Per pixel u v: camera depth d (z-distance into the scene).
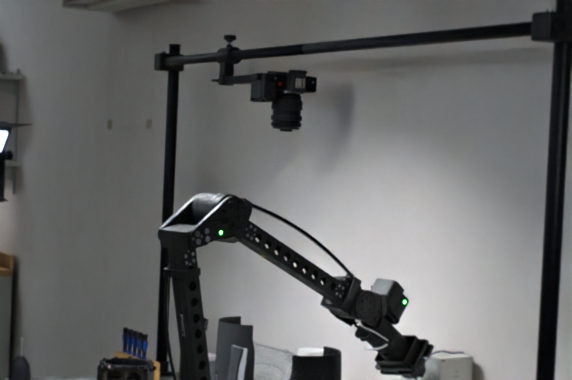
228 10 3.772
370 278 3.046
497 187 2.622
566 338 2.426
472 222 2.695
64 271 5.048
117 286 4.529
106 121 4.665
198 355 2.210
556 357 2.450
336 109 3.204
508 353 2.579
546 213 2.260
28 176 5.501
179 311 2.204
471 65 2.710
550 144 2.255
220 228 2.195
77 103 4.954
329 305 2.470
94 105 4.782
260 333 3.545
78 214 4.915
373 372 3.025
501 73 2.619
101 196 4.694
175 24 4.120
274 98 3.049
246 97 3.654
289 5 3.437
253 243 2.285
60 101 5.138
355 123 3.122
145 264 4.302
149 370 3.101
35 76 5.443
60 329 5.076
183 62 3.624
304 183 3.342
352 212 3.125
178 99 4.085
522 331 2.541
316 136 3.291
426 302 2.838
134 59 4.432
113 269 4.568
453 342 2.745
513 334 2.566
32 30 5.496
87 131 4.845
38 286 5.342
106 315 4.621
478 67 2.688
